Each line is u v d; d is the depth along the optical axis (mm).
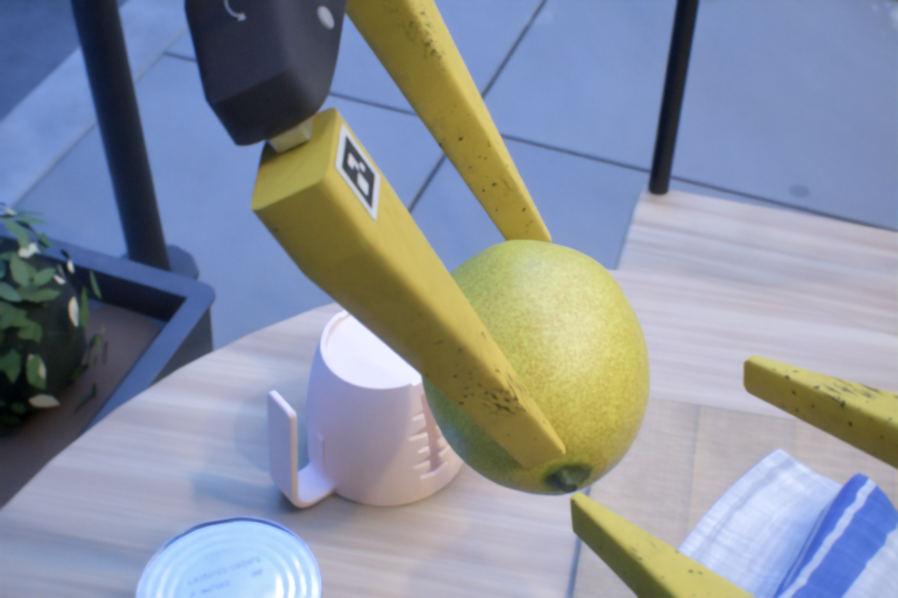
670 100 1247
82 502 698
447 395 364
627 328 417
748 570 660
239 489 705
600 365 403
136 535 684
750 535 676
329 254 311
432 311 333
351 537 683
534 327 403
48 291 1131
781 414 743
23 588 661
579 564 666
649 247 1257
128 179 1729
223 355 774
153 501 699
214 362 770
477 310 414
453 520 691
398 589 661
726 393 754
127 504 698
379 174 328
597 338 406
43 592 659
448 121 437
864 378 762
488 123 446
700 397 752
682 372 765
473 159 447
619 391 405
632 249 1255
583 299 414
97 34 1573
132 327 1299
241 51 306
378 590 660
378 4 410
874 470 709
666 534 679
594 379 401
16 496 701
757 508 688
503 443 387
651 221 1284
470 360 352
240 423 737
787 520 680
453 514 694
